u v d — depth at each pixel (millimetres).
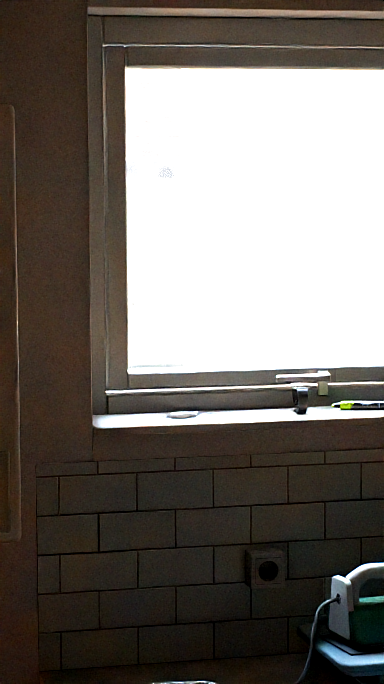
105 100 3420
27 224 3255
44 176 3254
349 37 3518
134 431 3318
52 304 3280
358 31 3521
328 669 3338
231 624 3412
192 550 3380
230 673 3315
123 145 3434
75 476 3314
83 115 3260
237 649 3420
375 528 3462
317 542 3437
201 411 3507
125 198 3445
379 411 3490
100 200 3434
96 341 3458
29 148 3243
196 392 3518
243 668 3348
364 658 3143
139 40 3422
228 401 3531
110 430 3307
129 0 3260
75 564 3330
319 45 3509
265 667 3354
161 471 3351
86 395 3310
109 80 3416
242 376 3533
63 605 3332
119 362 3472
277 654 3439
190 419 3394
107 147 3427
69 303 3287
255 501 3400
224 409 3531
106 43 3411
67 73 3246
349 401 3512
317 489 3427
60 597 3329
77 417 3310
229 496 3387
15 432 2951
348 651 3178
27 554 3313
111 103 3421
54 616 3330
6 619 3315
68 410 3305
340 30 3513
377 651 3179
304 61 3502
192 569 3384
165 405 3502
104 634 3356
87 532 3329
